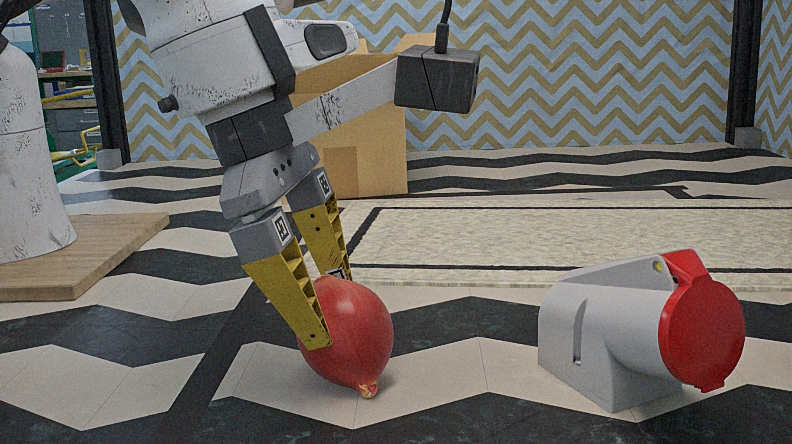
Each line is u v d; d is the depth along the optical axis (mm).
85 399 511
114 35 1404
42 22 7244
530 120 1422
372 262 772
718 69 1381
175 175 1313
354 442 446
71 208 1094
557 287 518
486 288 695
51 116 4141
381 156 1071
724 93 1393
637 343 431
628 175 1155
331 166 1059
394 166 1079
